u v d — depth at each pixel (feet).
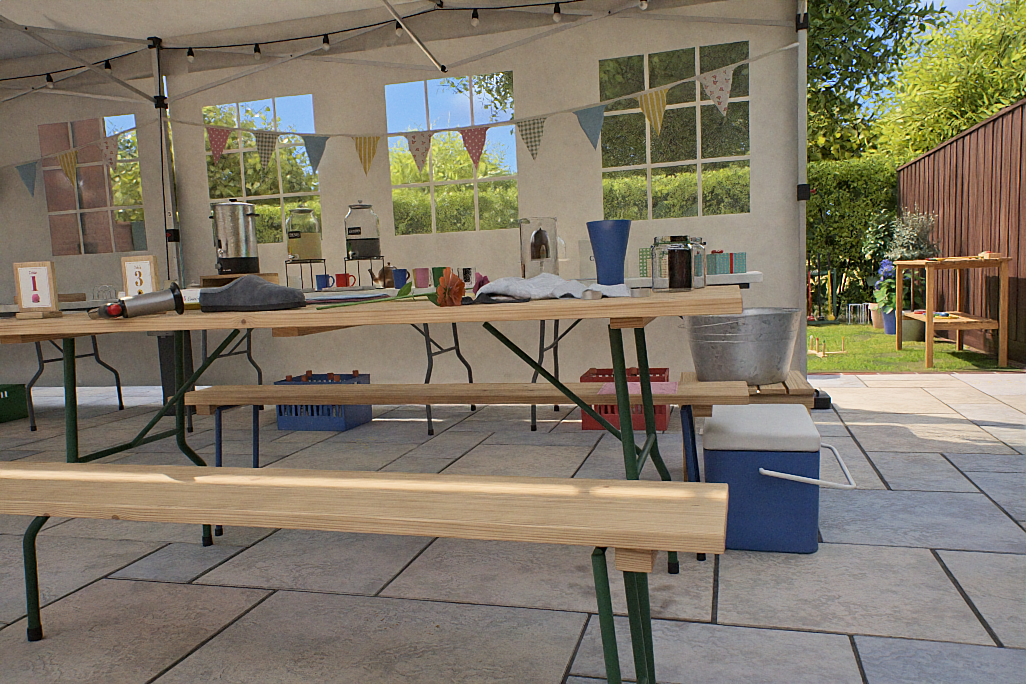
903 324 23.109
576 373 15.333
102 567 7.576
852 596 6.137
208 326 5.223
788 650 5.341
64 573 7.474
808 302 32.373
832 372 18.070
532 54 14.880
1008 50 116.755
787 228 14.000
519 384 7.940
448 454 11.544
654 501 3.807
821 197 31.742
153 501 4.248
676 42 14.156
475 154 15.147
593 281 12.269
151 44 16.729
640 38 14.346
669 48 14.214
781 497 7.017
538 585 6.604
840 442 11.178
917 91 121.169
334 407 13.738
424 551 7.549
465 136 15.162
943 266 17.727
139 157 17.517
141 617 6.384
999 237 19.225
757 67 13.837
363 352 16.581
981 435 11.239
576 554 7.274
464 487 4.213
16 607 6.735
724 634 5.603
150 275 5.878
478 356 15.841
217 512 4.035
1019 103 17.636
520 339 15.580
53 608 6.663
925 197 26.264
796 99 13.724
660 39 14.249
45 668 5.618
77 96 17.796
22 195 18.445
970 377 16.335
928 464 9.827
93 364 18.506
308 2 15.375
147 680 5.365
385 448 12.155
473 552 7.455
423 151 15.429
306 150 16.116
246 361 17.371
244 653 5.666
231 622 6.225
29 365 18.994
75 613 6.538
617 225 5.984
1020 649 5.274
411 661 5.417
